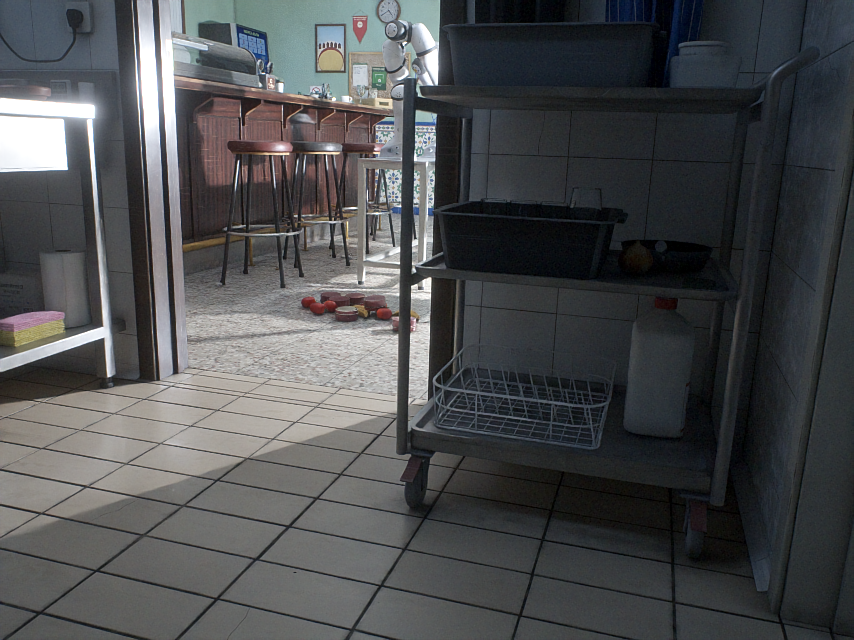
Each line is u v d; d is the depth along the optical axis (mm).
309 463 1784
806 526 1200
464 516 1555
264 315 3255
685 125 1732
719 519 1578
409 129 1394
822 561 1205
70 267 2147
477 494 1655
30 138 1933
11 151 1880
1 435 1889
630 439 1554
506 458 1520
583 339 1917
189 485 1652
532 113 1829
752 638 1194
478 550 1426
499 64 1392
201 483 1664
